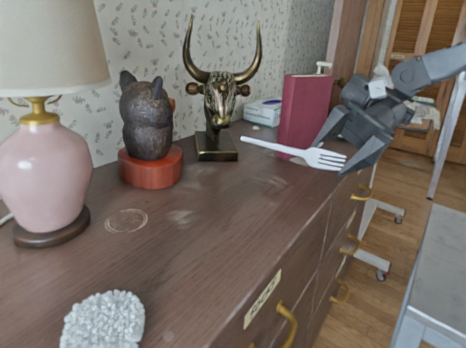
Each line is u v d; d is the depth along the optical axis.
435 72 0.516
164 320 0.334
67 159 0.408
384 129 0.540
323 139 0.576
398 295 1.384
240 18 1.017
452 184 2.553
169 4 0.757
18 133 0.403
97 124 0.669
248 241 0.472
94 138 0.671
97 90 0.651
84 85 0.366
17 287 0.362
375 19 2.764
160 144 0.599
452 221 0.632
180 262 0.419
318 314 0.880
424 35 2.952
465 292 0.450
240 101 1.137
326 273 0.833
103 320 0.314
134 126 0.584
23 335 0.308
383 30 3.053
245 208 0.560
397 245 1.728
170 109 0.603
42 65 0.329
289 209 0.567
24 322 0.321
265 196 0.607
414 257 1.640
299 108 0.767
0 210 0.505
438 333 0.402
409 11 2.999
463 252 0.538
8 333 0.309
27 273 0.383
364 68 2.903
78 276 0.384
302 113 0.778
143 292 0.368
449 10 2.806
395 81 0.570
